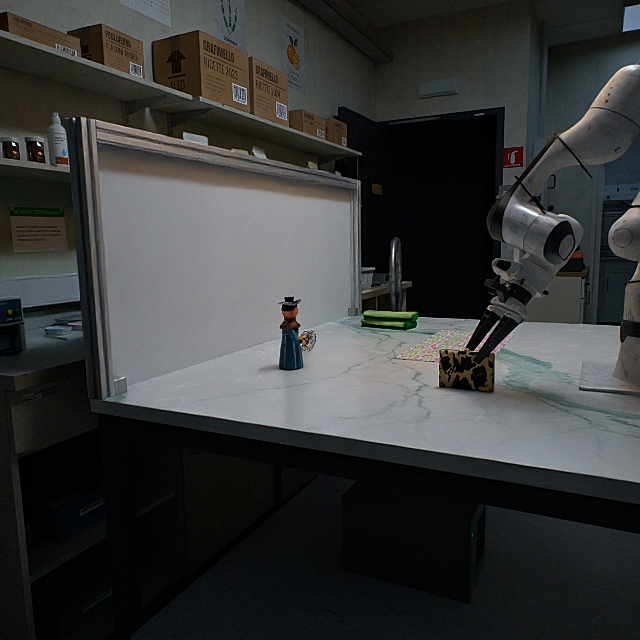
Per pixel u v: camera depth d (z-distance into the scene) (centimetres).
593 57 493.6
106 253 130.7
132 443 183.8
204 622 139.4
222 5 275.6
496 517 188.9
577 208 515.6
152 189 143.1
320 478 222.7
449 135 558.1
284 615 141.5
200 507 185.2
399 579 152.5
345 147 349.9
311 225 222.6
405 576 151.6
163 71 232.4
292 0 336.0
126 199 135.4
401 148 581.7
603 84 493.0
